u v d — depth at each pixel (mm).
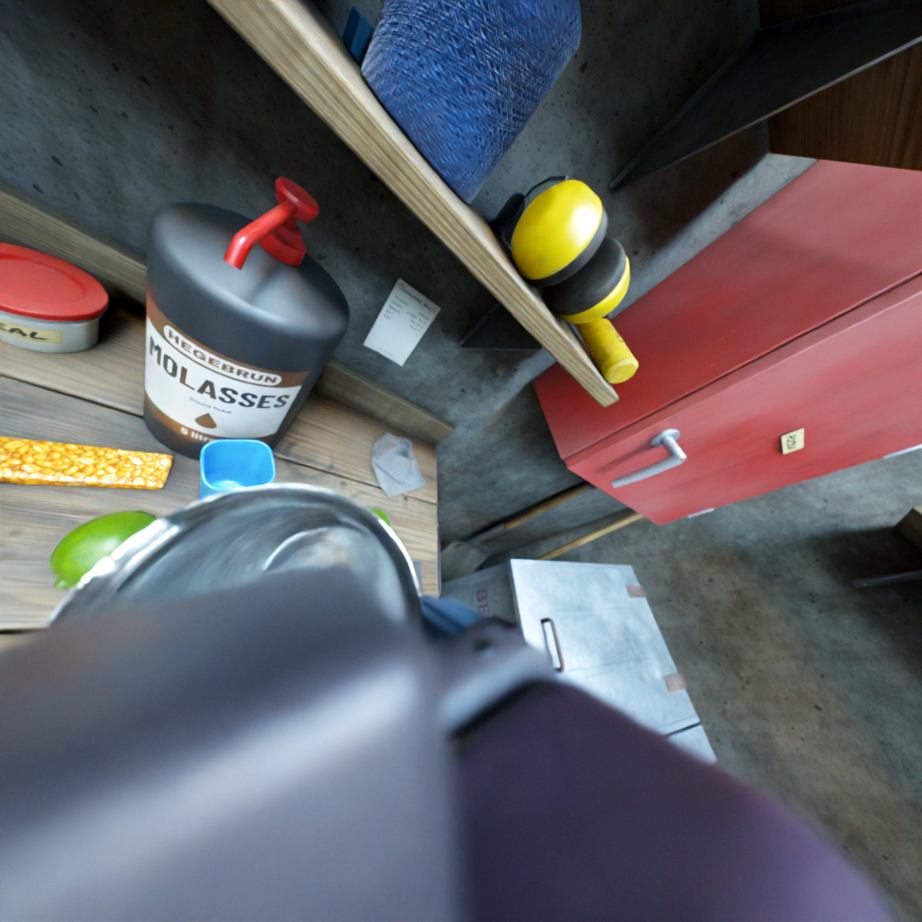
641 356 423
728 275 373
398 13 165
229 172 314
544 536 1497
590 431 439
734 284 363
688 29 263
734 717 819
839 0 209
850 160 268
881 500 776
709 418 370
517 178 337
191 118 281
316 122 290
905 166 237
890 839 604
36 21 234
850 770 664
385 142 161
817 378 325
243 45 251
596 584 946
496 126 198
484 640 53
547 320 258
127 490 300
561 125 306
